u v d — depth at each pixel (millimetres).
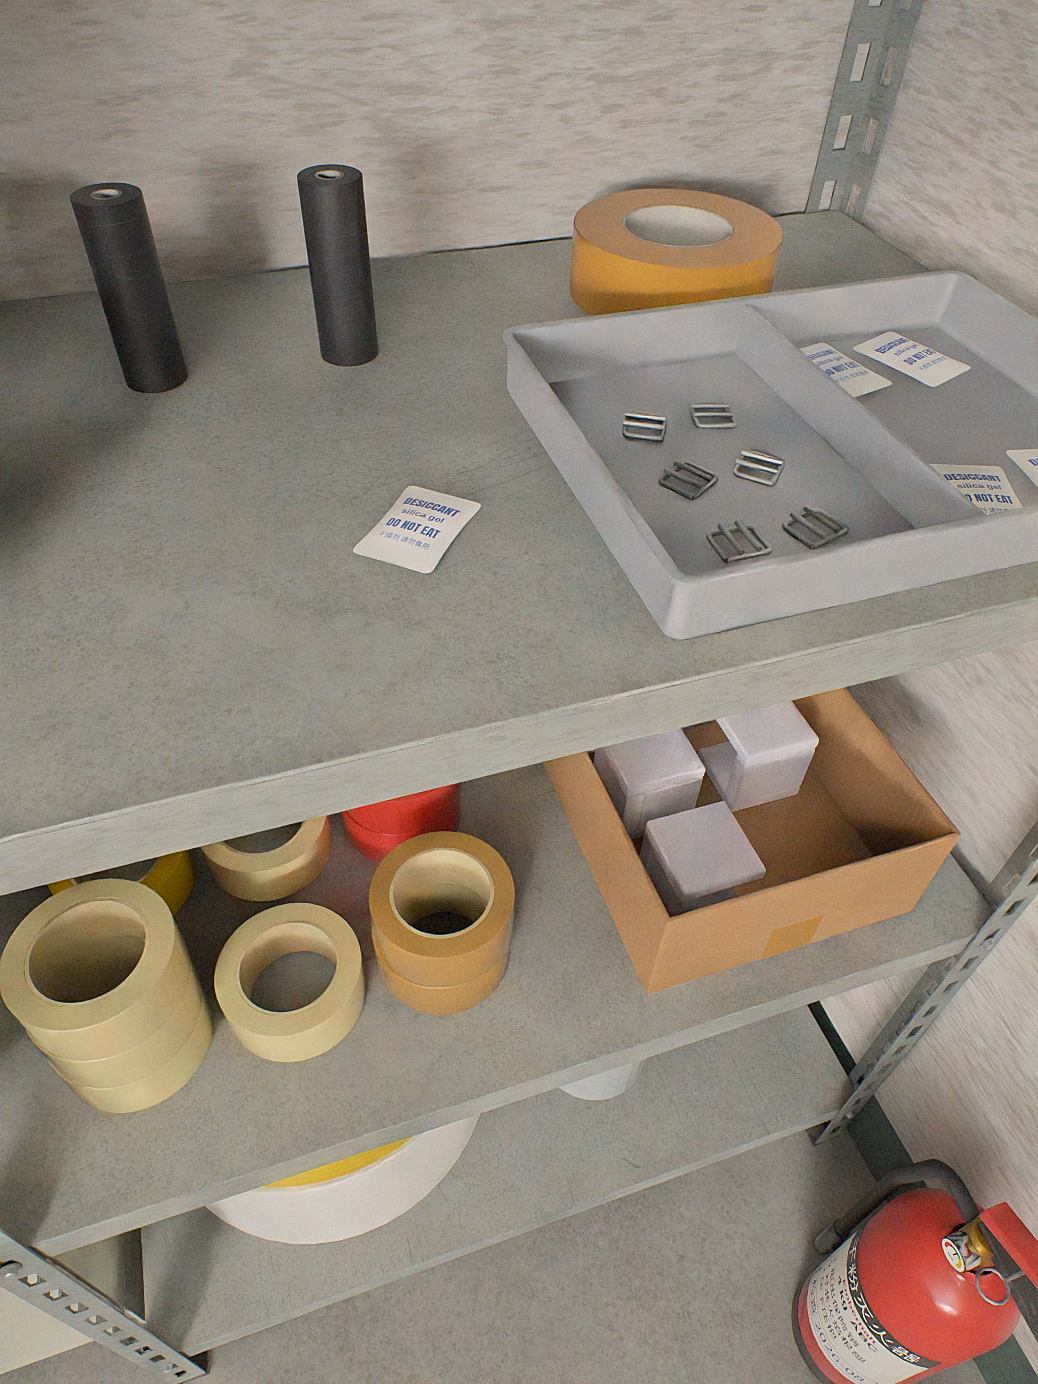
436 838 757
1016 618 473
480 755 411
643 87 716
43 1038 607
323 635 434
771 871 849
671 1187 1175
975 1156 970
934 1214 834
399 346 632
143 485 514
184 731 392
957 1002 942
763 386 597
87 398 577
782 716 866
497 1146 1091
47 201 645
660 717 435
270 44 623
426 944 692
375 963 784
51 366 603
